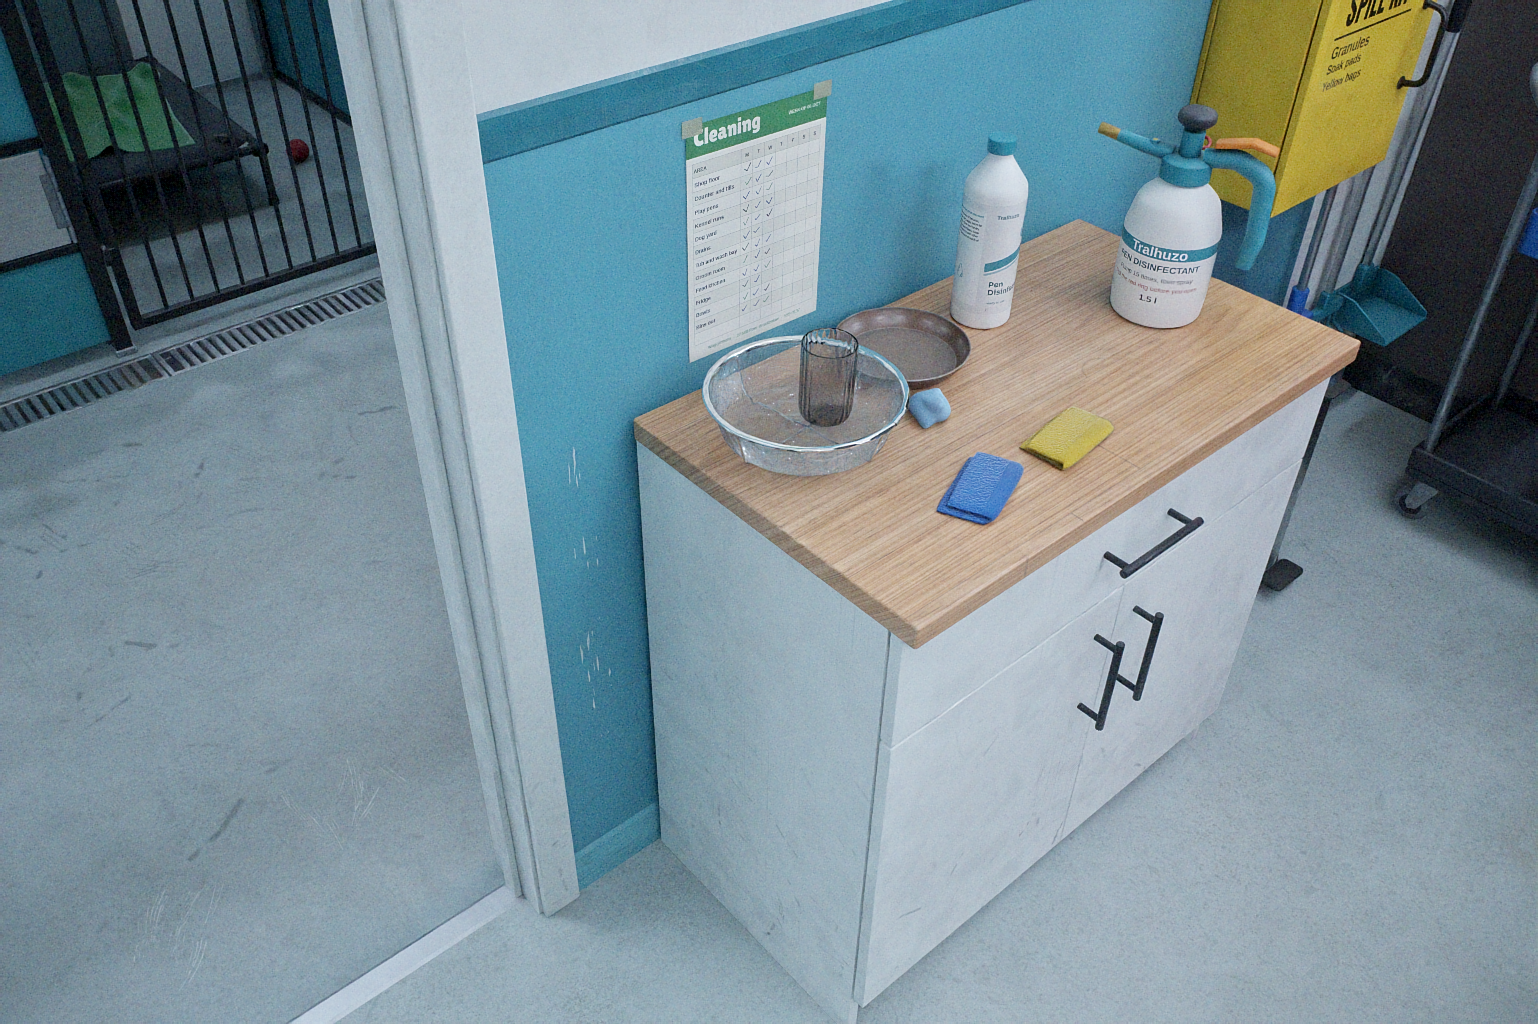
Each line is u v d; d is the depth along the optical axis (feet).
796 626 4.700
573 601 5.354
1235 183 6.674
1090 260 6.084
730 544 4.830
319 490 8.952
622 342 4.822
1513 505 8.147
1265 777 7.069
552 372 4.662
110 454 9.245
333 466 9.173
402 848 6.615
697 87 4.446
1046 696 5.294
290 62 14.641
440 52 3.713
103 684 7.483
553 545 5.109
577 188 4.336
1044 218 6.315
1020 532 4.481
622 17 4.126
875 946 5.376
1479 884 6.542
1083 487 4.690
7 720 7.255
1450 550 8.625
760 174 4.871
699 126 4.553
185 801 6.830
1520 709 7.497
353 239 11.926
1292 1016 5.957
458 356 4.286
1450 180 8.979
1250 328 5.608
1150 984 6.075
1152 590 5.515
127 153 11.896
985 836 5.613
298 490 8.948
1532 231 7.516
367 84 3.820
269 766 7.024
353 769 7.017
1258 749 7.227
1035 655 5.010
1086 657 5.381
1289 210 8.130
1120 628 5.480
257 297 11.053
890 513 4.554
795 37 4.636
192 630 7.845
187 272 11.382
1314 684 7.630
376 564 8.349
